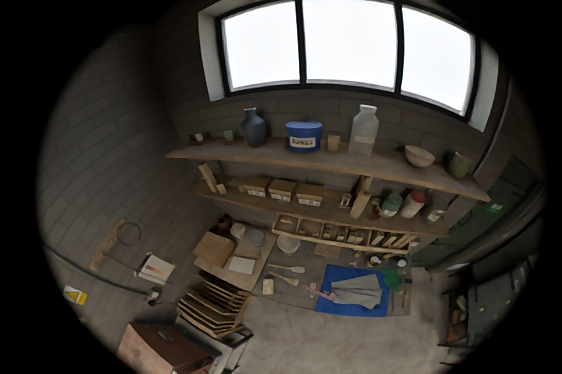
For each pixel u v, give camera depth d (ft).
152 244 2.081
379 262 2.765
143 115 1.475
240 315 3.282
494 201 1.335
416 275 4.458
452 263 3.162
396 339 2.308
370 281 2.685
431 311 2.743
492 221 1.618
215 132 2.116
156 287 1.929
